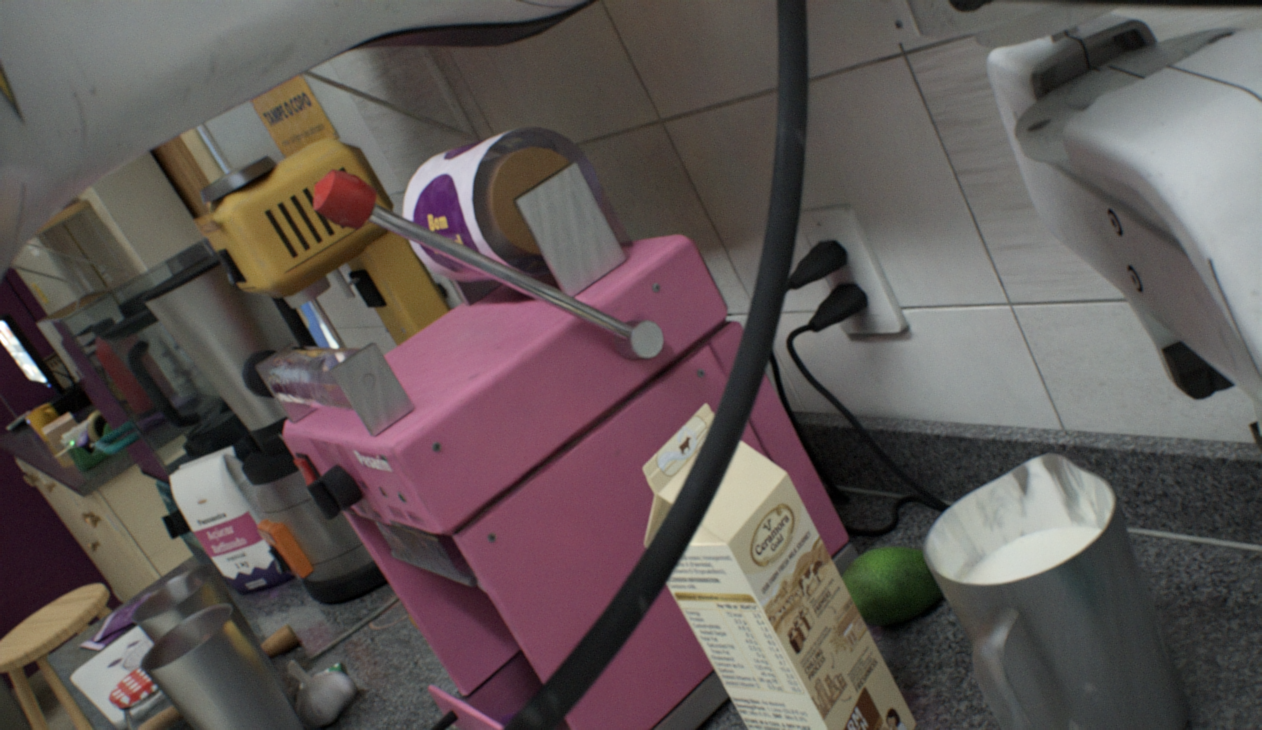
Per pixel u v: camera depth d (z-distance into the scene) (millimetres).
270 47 267
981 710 833
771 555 769
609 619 206
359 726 1233
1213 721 735
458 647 1096
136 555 3118
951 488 1063
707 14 992
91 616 3122
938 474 1065
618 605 208
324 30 279
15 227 194
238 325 1450
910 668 907
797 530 788
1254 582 821
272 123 1835
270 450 1490
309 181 1189
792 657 772
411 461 819
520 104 1284
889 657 929
